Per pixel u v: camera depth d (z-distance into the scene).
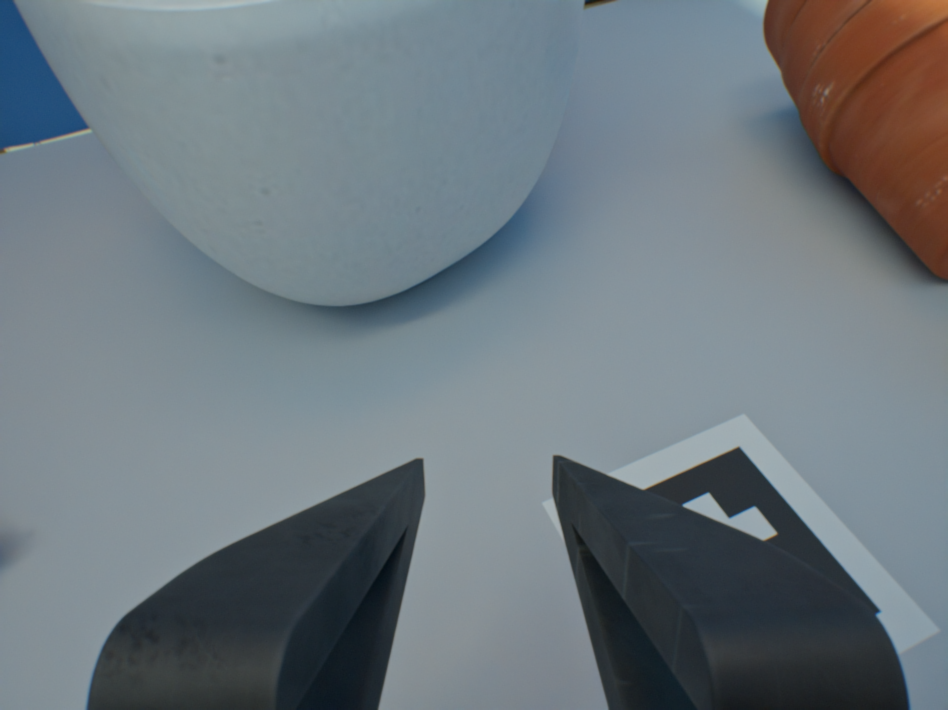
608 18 0.491
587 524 0.113
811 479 0.233
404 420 0.260
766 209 0.333
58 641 0.211
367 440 0.254
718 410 0.254
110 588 0.221
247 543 0.092
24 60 0.386
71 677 0.204
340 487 0.241
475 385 0.269
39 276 0.331
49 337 0.302
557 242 0.326
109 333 0.301
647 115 0.399
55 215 0.365
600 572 0.117
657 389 0.262
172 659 0.067
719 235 0.322
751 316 0.285
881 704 0.065
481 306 0.299
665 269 0.308
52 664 0.206
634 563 0.088
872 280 0.295
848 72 0.282
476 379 0.271
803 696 0.065
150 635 0.069
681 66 0.436
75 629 0.213
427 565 0.220
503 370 0.274
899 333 0.274
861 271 0.300
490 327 0.290
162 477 0.249
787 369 0.265
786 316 0.284
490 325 0.291
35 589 0.223
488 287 0.307
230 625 0.070
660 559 0.084
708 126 0.386
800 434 0.245
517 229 0.334
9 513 0.243
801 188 0.342
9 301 0.320
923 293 0.288
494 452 0.247
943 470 0.232
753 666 0.066
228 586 0.079
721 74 0.426
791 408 0.253
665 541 0.090
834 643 0.067
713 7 0.492
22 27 0.376
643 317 0.289
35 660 0.208
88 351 0.295
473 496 0.236
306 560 0.086
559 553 0.220
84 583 0.223
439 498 0.236
